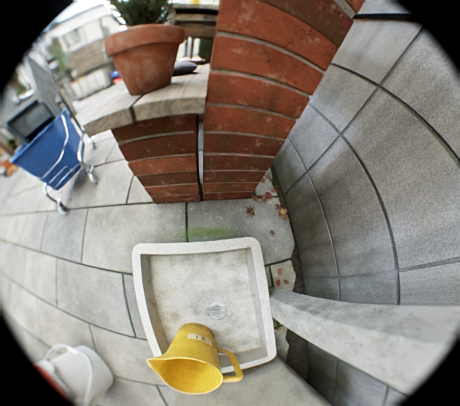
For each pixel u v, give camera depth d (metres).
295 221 0.527
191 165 0.312
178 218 0.465
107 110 0.090
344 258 0.271
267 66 0.113
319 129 0.331
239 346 0.257
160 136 0.212
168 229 0.438
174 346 0.140
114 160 0.499
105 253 0.317
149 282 0.290
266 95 0.167
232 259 0.405
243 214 0.529
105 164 0.474
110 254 0.324
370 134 0.162
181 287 0.329
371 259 0.180
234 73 0.126
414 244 0.073
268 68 0.117
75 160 0.260
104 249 0.321
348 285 0.232
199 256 0.387
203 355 0.128
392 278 0.105
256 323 0.312
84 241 0.290
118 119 0.103
